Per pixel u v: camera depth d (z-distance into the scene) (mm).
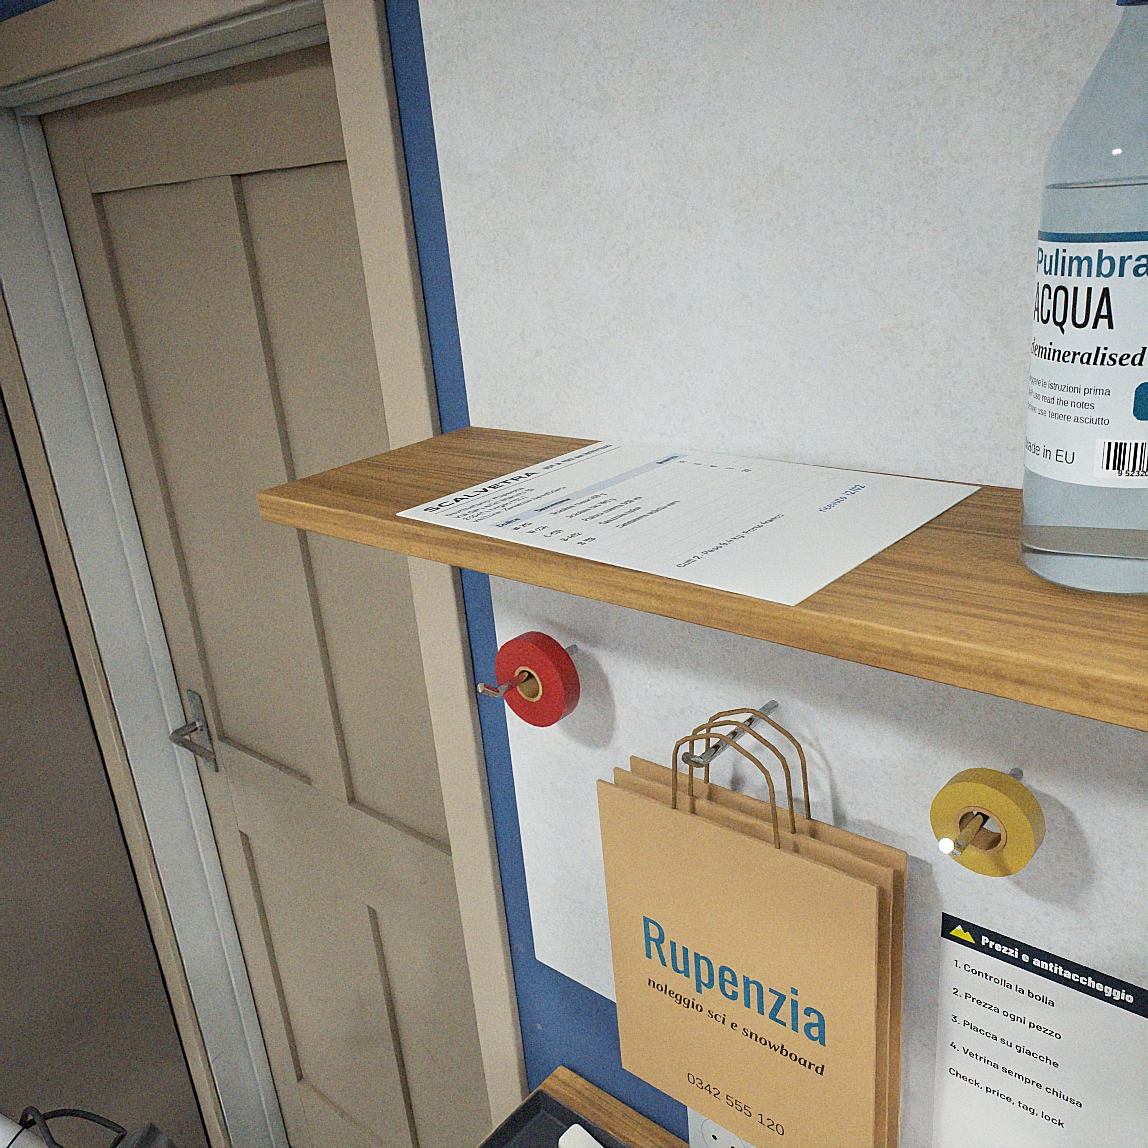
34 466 1611
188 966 1941
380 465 814
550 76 750
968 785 641
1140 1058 691
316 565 1428
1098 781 650
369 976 1691
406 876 1509
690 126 690
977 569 511
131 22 1075
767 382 713
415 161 892
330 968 1811
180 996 1960
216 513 1564
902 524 578
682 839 801
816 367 686
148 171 1365
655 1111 1104
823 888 724
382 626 1370
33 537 1682
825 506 619
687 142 695
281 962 1943
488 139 806
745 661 804
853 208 636
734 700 824
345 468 815
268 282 1293
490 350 877
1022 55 551
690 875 808
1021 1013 741
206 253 1338
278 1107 2146
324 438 1321
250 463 1430
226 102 1212
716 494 661
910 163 605
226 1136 2080
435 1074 1678
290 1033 2011
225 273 1324
